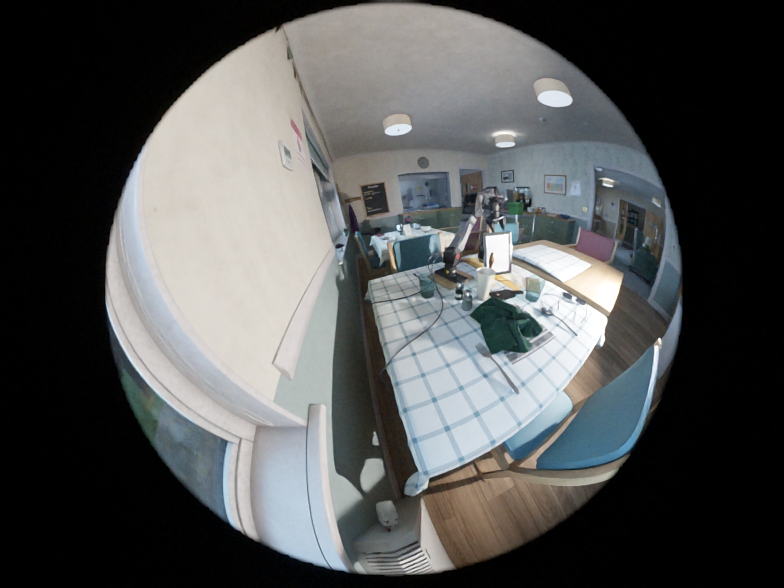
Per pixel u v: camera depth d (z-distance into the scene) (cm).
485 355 37.1
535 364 30.1
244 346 16.2
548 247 96.1
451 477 43.5
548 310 43.5
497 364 33.1
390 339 50.2
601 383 42.9
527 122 108.7
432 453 20.4
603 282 44.3
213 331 11.5
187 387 8.9
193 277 9.6
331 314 65.4
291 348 26.4
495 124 144.7
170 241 5.9
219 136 8.8
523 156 226.0
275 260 30.8
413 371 38.6
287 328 29.0
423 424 26.2
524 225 279.7
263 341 20.8
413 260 109.9
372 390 91.5
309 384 30.0
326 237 92.4
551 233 218.7
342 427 34.8
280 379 21.4
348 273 158.0
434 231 191.6
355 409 51.3
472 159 327.8
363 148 243.8
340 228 261.2
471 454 18.3
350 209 327.7
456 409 27.5
